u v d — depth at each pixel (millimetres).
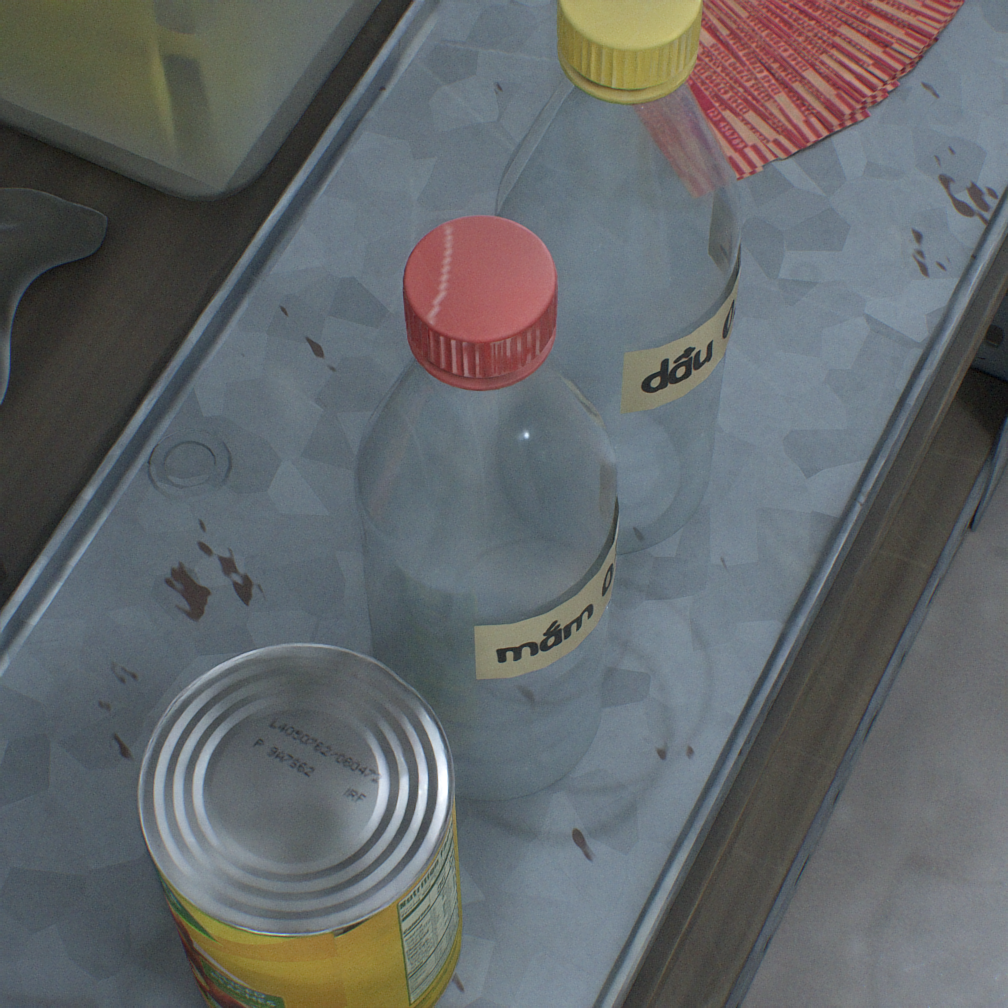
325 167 814
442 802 600
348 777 603
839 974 1122
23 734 720
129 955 687
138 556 748
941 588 1217
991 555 1226
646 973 687
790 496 756
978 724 1182
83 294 799
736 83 831
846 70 830
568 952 686
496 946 687
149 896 695
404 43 835
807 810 1075
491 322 529
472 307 531
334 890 589
